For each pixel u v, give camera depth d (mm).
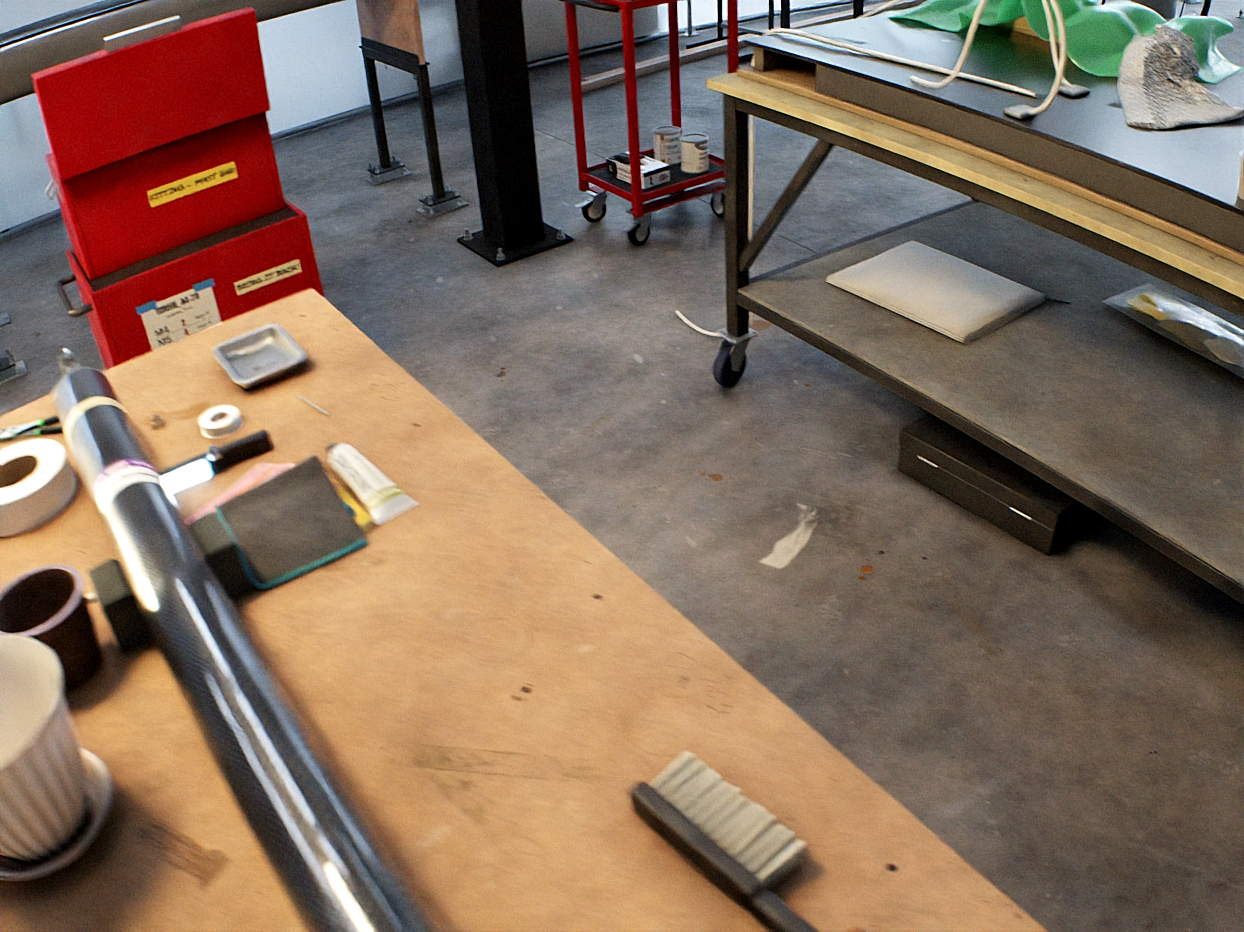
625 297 3718
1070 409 2542
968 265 3107
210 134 2637
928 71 2394
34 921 865
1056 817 2037
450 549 1252
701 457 2974
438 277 3911
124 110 2392
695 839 904
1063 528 2605
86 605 1078
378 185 4714
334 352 1625
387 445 1422
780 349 3412
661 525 2754
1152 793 2065
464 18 3511
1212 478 2323
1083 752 2155
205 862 923
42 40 3093
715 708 1058
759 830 911
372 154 5067
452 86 5830
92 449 1224
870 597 2531
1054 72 2423
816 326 2865
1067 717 2229
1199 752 2136
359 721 1054
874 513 2769
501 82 3627
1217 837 1972
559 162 4804
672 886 905
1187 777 2089
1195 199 1847
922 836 935
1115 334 2827
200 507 1334
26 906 877
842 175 4582
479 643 1134
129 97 2379
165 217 2676
